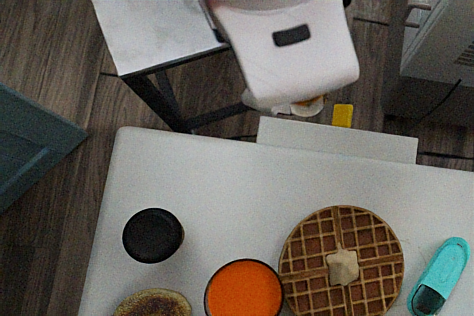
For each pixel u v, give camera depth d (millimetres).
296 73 348
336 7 357
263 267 736
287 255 856
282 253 851
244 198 868
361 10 1874
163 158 852
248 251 857
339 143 930
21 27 1637
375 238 885
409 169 934
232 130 1720
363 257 881
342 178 906
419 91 1404
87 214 1597
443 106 1522
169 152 855
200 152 865
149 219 738
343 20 358
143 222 736
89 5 1687
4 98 1146
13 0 1644
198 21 1014
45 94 1622
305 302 851
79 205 1596
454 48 1060
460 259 894
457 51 1074
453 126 1879
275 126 912
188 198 851
